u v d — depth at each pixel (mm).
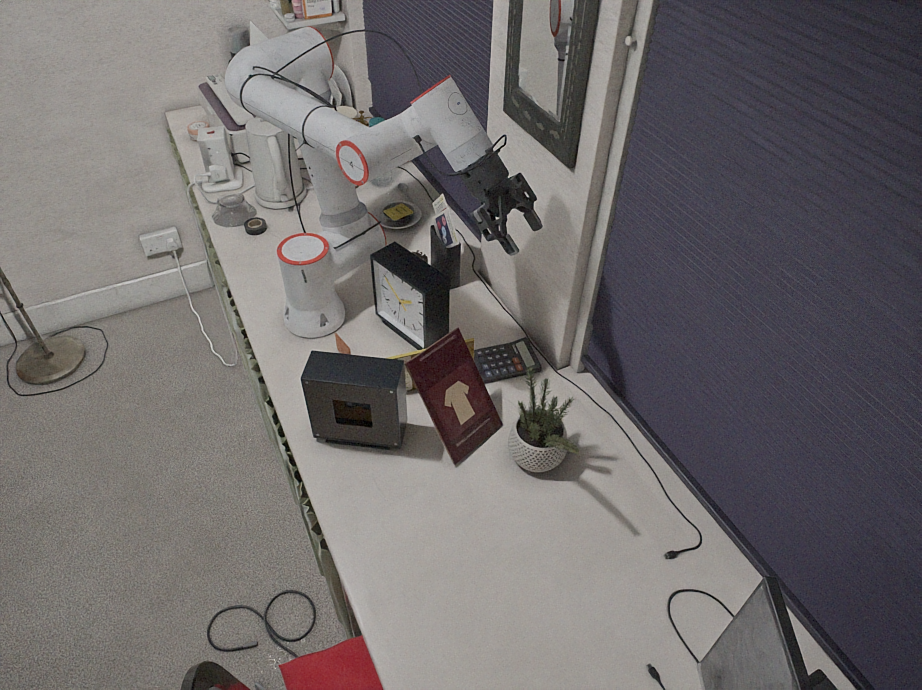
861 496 906
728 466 1150
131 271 2801
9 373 2622
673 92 1005
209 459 2348
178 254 2849
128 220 2653
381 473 1344
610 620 1137
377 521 1267
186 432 2430
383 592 1168
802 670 741
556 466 1360
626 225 1210
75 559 2073
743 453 1104
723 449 1154
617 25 1018
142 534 2138
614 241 1262
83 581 2022
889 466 855
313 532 1308
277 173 1858
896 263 764
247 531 2152
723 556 1223
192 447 2383
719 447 1159
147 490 2255
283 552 2102
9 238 2487
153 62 2325
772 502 1079
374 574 1192
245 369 2523
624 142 1135
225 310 2588
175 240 2763
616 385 1424
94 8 2142
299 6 2085
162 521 2173
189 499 2233
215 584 2024
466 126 1095
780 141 857
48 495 2234
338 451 1380
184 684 958
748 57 861
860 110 746
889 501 868
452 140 1100
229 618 1951
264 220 1925
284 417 1442
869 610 954
